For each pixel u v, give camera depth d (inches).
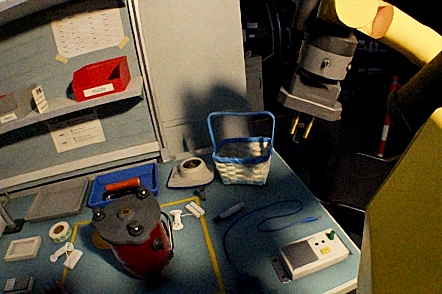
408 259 2.82
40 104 25.36
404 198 3.62
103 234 17.78
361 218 63.22
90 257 24.15
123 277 21.95
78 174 37.44
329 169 84.11
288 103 17.13
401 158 4.57
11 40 25.04
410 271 2.66
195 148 45.59
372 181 48.12
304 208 27.74
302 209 27.65
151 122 36.77
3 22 21.99
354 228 60.74
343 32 13.04
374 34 13.90
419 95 7.07
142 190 20.73
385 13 12.81
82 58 29.53
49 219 29.44
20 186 35.27
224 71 39.98
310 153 42.67
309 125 18.16
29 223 29.16
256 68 114.48
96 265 23.23
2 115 23.73
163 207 30.41
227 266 22.41
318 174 44.34
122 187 33.71
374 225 3.99
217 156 32.42
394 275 2.88
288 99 16.95
